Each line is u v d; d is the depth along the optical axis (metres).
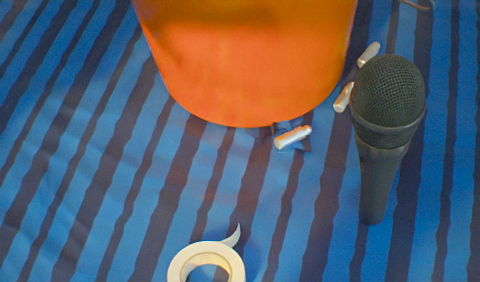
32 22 0.769
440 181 0.590
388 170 0.496
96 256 0.567
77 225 0.588
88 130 0.656
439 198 0.579
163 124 0.654
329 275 0.542
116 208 0.597
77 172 0.625
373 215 0.554
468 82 0.661
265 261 0.554
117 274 0.555
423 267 0.538
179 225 0.582
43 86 0.700
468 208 0.570
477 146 0.611
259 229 0.574
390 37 0.708
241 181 0.606
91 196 0.607
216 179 0.609
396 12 0.733
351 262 0.547
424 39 0.704
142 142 0.642
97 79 0.700
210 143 0.636
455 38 0.702
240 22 0.513
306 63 0.576
